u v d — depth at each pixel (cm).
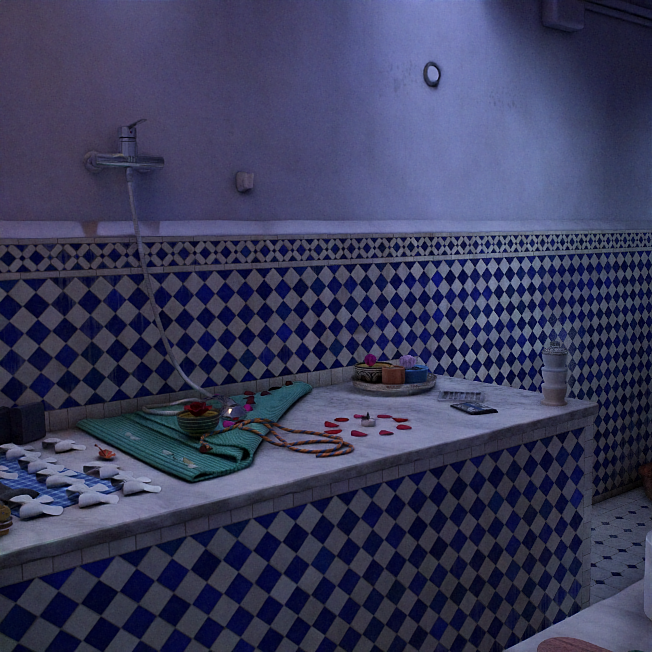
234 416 200.5
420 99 285.1
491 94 308.4
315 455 177.0
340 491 168.0
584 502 225.4
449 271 295.2
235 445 174.4
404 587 182.4
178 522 143.7
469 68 299.6
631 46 364.9
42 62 202.3
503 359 317.6
